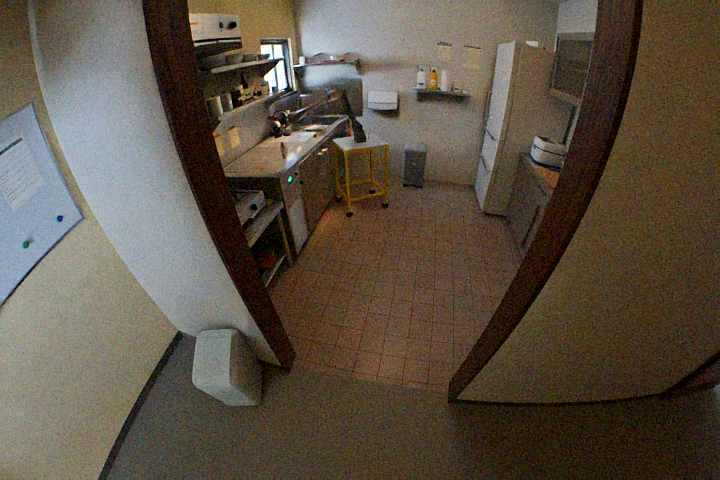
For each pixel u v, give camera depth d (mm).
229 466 1026
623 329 641
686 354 644
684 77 173
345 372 1483
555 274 573
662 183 327
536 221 1830
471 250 2259
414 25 2079
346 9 2075
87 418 789
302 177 1988
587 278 552
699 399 784
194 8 1061
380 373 1472
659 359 711
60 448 558
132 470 874
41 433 482
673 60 168
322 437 1190
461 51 2155
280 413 1284
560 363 848
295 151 2007
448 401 1296
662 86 214
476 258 2181
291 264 2125
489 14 1789
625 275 506
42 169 575
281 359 1353
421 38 2163
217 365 1055
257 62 1590
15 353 463
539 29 1716
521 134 1990
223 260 831
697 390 812
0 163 363
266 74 1999
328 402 1342
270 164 1830
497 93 2078
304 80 2732
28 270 564
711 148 212
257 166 1821
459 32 2018
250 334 1224
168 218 768
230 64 1448
